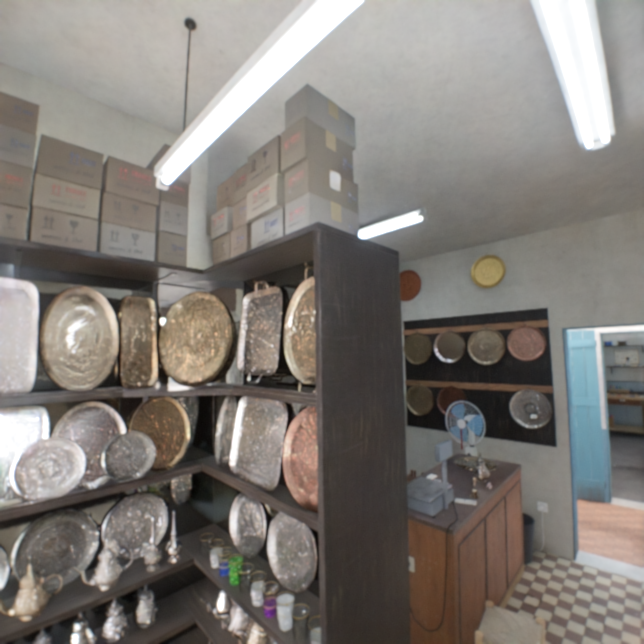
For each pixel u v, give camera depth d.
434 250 3.742
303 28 0.623
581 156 1.893
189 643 1.425
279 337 1.275
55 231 1.063
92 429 1.288
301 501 1.092
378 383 1.052
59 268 1.237
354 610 0.895
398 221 2.728
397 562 1.056
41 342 1.174
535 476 3.075
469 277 3.629
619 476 4.615
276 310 1.335
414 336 4.032
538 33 1.125
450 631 1.765
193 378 1.428
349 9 0.553
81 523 1.237
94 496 1.194
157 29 1.094
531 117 1.570
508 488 2.514
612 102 1.450
